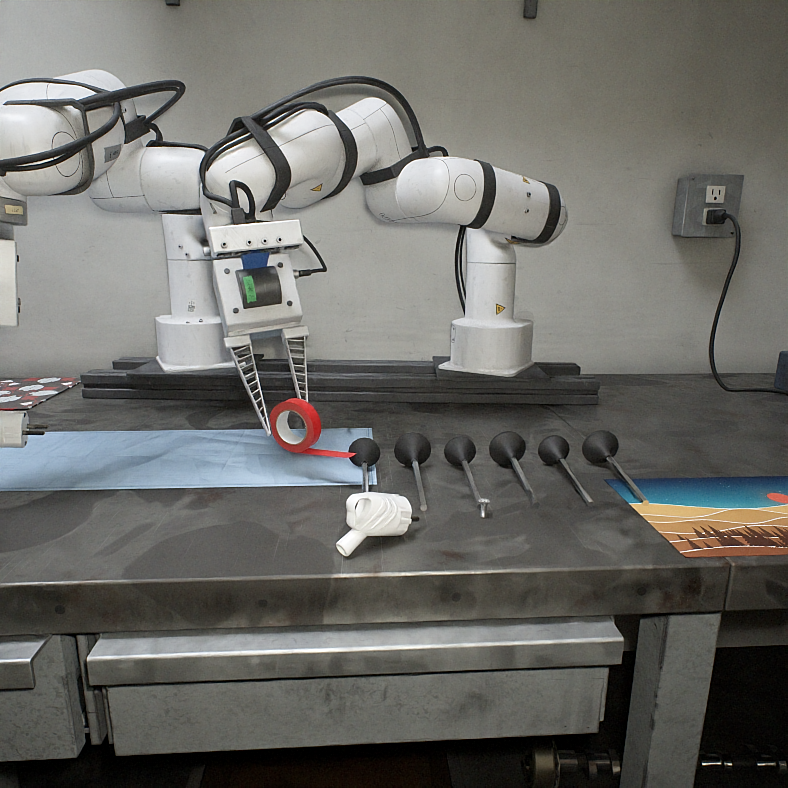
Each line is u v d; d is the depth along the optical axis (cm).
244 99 103.8
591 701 52.5
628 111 108.6
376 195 81.2
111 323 111.5
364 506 49.9
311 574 46.5
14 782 87.8
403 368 106.3
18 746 49.7
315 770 100.3
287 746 51.5
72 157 53.8
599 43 105.4
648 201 112.8
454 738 52.5
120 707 49.4
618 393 103.9
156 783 97.9
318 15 101.4
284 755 103.2
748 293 118.5
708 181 108.3
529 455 73.1
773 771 100.4
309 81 103.8
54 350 112.0
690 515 57.1
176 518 55.6
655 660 56.4
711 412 92.6
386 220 84.1
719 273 117.1
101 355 112.9
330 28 102.0
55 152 50.9
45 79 60.2
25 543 50.8
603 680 52.1
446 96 105.9
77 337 111.7
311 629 47.9
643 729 58.9
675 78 107.7
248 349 65.7
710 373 120.8
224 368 98.7
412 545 51.1
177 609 46.2
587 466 69.6
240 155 62.0
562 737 107.8
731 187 108.9
